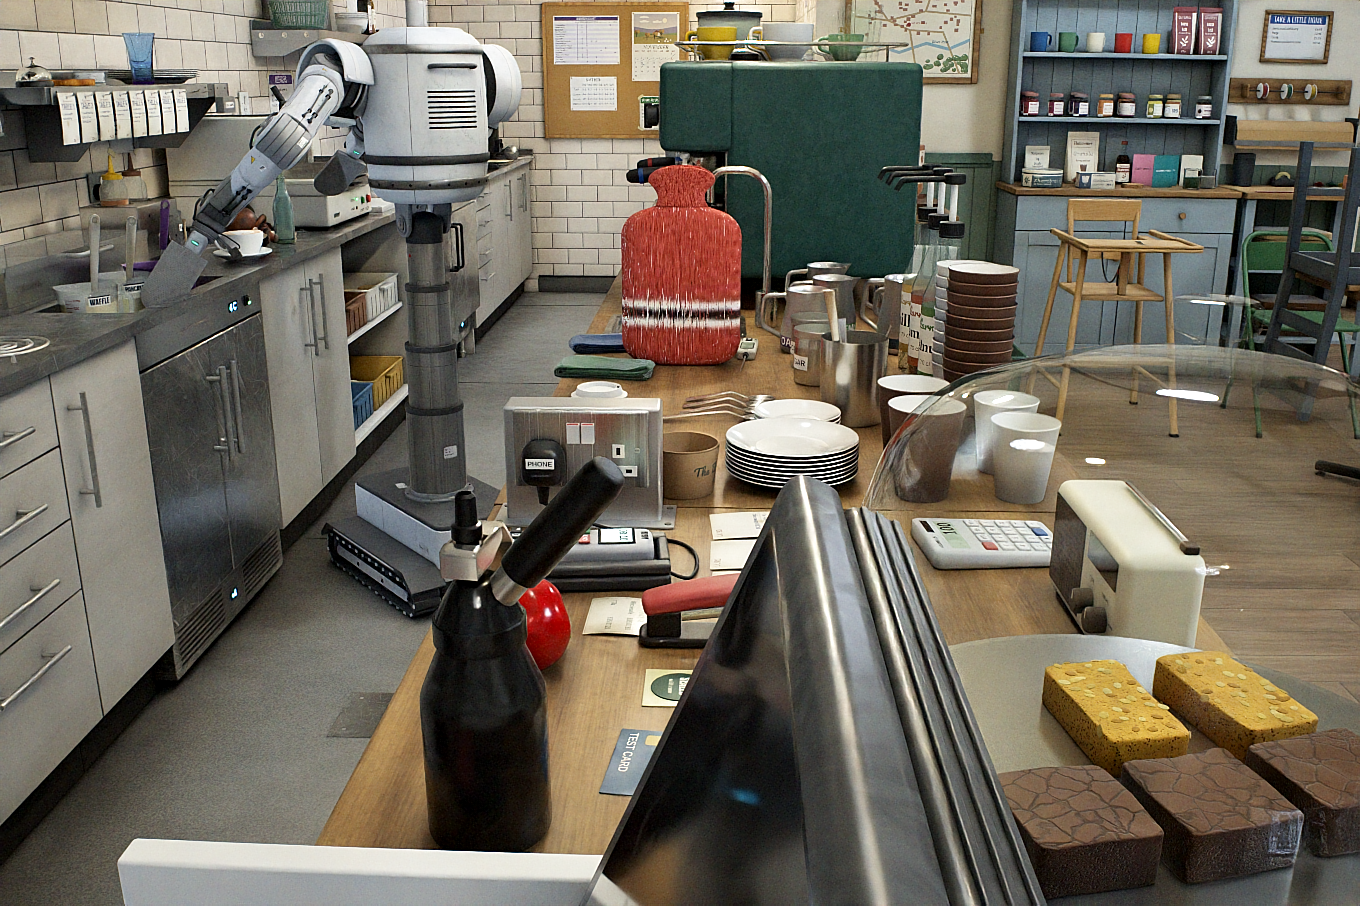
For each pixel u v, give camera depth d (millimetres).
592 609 1096
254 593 3252
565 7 7494
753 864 258
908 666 301
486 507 3320
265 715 2702
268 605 3269
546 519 695
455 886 498
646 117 2386
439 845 750
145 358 2588
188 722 2668
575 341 2126
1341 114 5809
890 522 410
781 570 357
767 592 360
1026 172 5627
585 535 1158
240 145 3881
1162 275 5659
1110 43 5741
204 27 4273
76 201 3437
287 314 3450
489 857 508
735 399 1763
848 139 2368
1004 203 5834
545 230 7924
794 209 2412
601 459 690
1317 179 5906
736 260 1966
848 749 243
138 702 2699
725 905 266
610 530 1178
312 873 499
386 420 4765
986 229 6045
